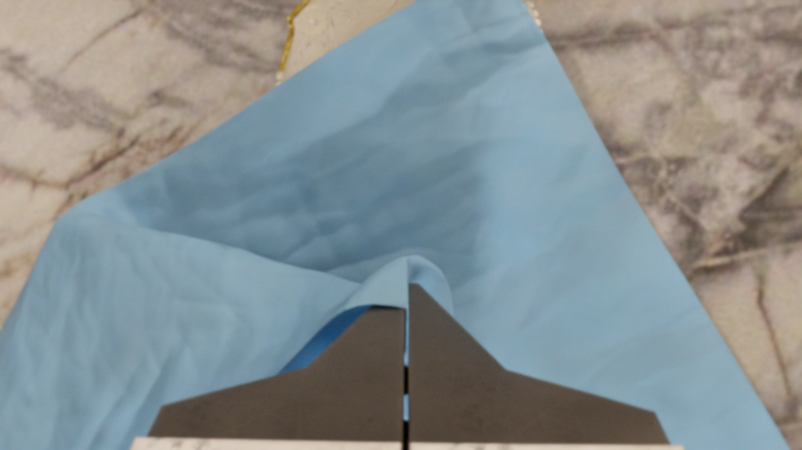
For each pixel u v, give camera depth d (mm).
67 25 238
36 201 231
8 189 233
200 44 232
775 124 212
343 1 215
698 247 210
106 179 230
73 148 232
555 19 222
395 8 213
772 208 209
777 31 215
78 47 236
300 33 217
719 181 212
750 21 216
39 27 239
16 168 233
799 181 209
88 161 231
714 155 213
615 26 220
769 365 204
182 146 229
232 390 89
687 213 211
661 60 218
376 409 84
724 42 216
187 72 232
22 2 241
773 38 215
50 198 231
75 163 232
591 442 78
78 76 235
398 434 80
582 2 222
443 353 101
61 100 235
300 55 217
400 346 103
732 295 207
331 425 81
